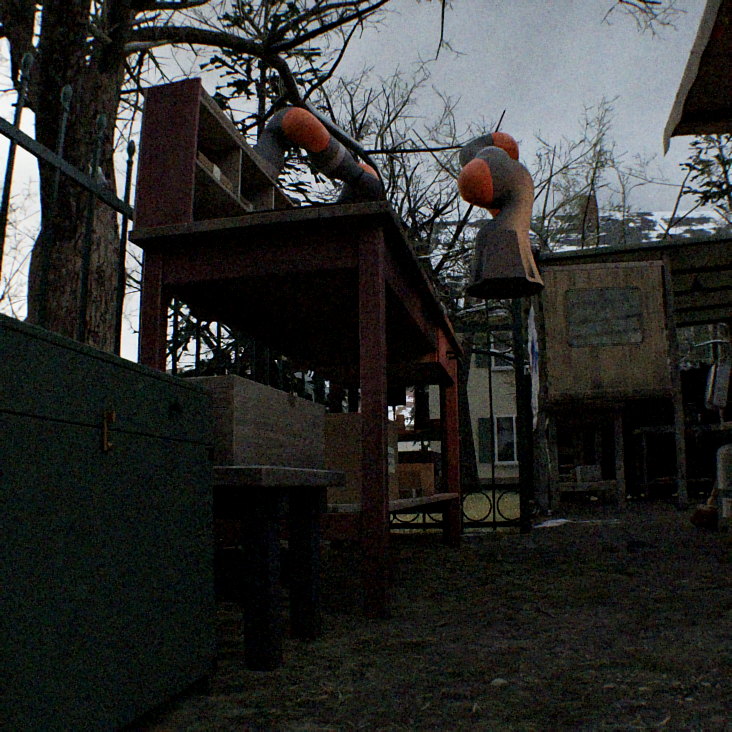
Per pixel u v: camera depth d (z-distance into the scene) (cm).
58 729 54.4
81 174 193.6
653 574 191.1
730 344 855.1
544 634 123.4
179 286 178.8
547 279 639.1
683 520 406.8
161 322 166.1
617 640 114.1
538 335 564.3
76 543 60.8
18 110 164.9
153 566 75.7
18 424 53.5
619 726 70.0
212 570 92.6
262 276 163.2
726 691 79.2
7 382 52.3
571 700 83.0
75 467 61.6
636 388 895.1
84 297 195.5
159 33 483.6
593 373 908.5
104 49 426.2
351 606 161.6
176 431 84.1
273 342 247.1
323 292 217.8
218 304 202.6
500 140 261.6
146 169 169.5
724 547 242.8
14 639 50.3
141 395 75.5
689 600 145.5
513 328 396.5
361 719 79.5
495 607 154.7
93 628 62.2
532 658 106.2
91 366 65.3
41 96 357.2
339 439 161.6
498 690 89.7
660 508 588.9
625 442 885.6
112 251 386.8
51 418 58.3
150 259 167.7
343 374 292.6
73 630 58.8
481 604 159.5
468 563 241.5
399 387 401.4
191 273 165.9
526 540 334.3
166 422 81.4
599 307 753.4
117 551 68.1
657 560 223.1
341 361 263.6
